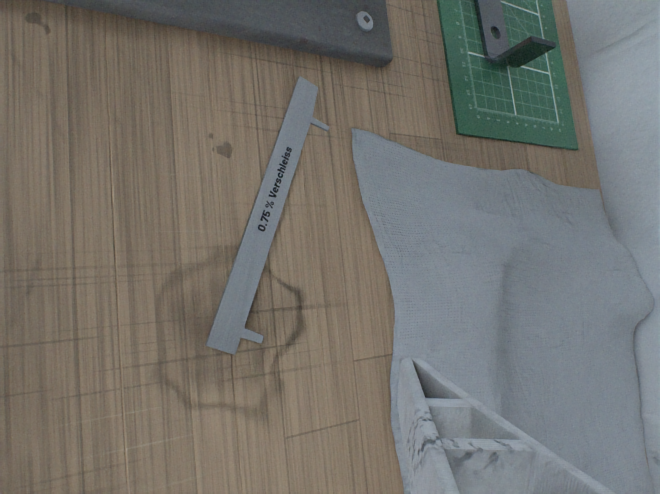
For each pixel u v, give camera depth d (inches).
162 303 8.32
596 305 13.91
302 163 10.22
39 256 7.50
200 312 8.63
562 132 15.08
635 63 15.57
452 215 11.45
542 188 14.08
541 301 13.05
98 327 7.76
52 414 7.25
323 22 10.49
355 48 10.85
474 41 13.61
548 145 14.61
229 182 9.31
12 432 6.96
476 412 2.89
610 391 14.10
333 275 10.15
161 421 8.01
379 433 10.09
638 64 15.49
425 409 2.86
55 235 7.66
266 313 9.26
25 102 7.74
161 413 8.03
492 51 13.71
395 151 11.45
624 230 15.99
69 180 7.89
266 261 9.43
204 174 9.08
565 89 15.57
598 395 13.84
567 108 15.45
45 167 7.74
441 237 11.01
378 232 10.73
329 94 10.85
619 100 16.04
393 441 10.23
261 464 8.73
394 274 10.76
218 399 8.54
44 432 7.16
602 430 13.69
